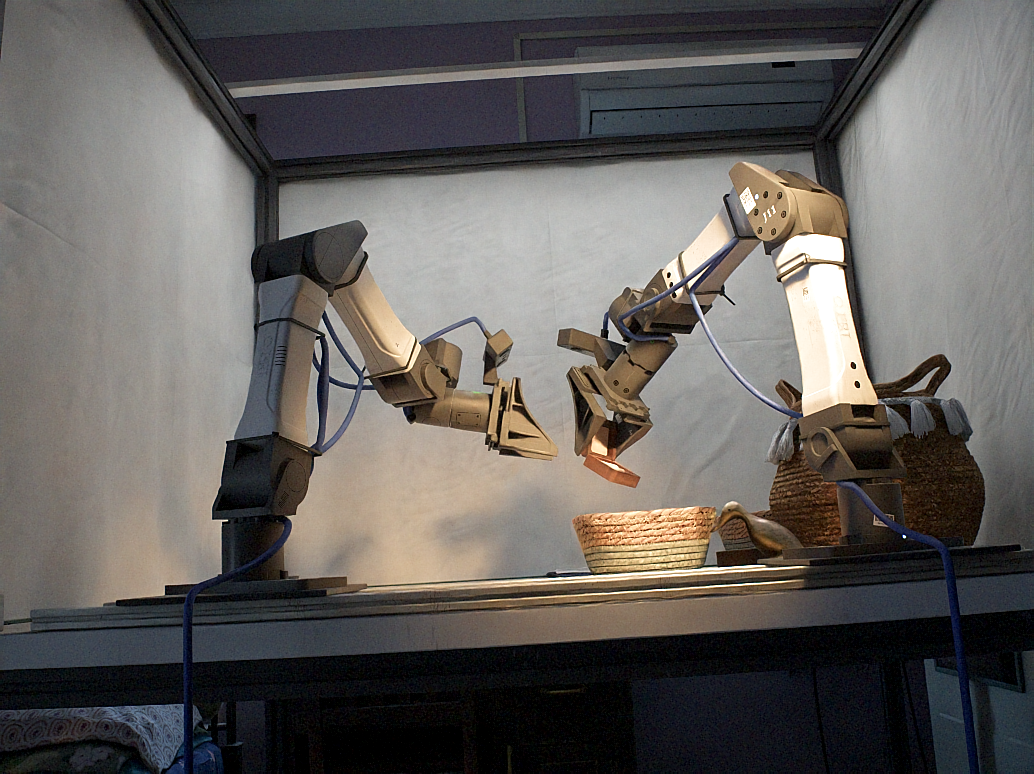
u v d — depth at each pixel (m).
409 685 0.795
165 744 2.017
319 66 3.153
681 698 2.753
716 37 3.187
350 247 1.059
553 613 0.794
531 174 2.116
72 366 1.178
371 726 2.101
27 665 0.795
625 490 1.968
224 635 0.797
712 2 3.198
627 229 2.074
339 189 2.117
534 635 0.791
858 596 0.790
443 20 3.184
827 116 1.991
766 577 0.808
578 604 0.798
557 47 3.174
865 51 1.732
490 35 3.181
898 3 1.570
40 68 1.138
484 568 1.943
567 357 2.022
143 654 0.795
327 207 2.113
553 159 2.087
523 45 3.174
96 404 1.239
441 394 1.220
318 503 1.982
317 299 1.008
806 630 0.796
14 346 1.058
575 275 2.061
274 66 3.152
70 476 1.153
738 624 0.788
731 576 0.808
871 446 0.901
